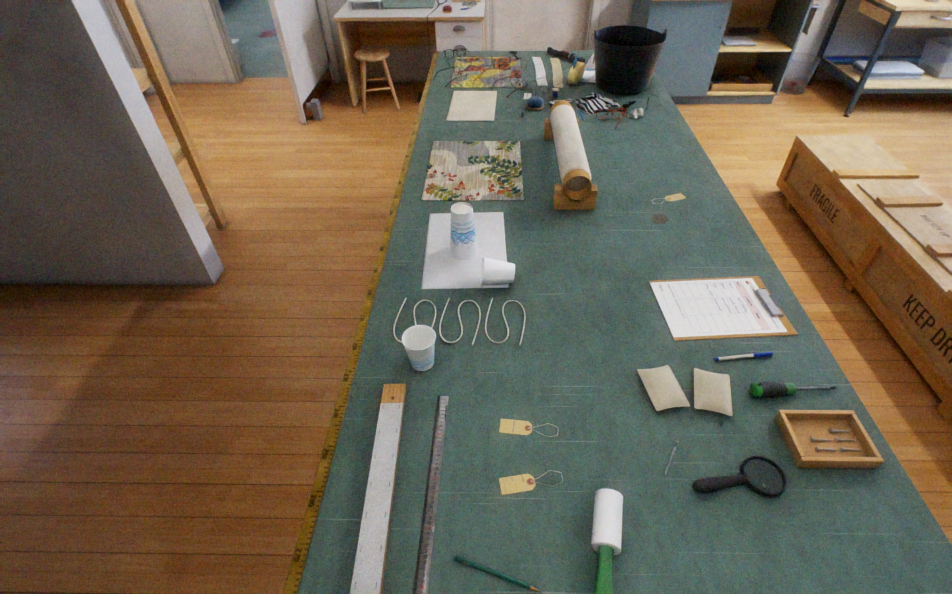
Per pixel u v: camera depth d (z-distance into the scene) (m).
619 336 1.308
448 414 1.140
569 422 1.122
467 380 1.210
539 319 1.355
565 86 2.547
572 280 1.469
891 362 2.377
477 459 1.059
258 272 2.905
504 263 1.431
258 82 5.059
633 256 1.547
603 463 1.050
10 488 1.968
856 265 2.679
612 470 1.038
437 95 2.480
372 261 2.967
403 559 0.917
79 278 2.815
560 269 1.506
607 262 1.527
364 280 2.844
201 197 3.499
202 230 2.714
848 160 2.975
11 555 1.786
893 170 2.846
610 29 2.506
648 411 1.141
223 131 4.254
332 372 2.368
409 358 1.213
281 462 2.036
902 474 1.025
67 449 2.089
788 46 4.263
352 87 4.498
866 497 0.991
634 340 1.297
